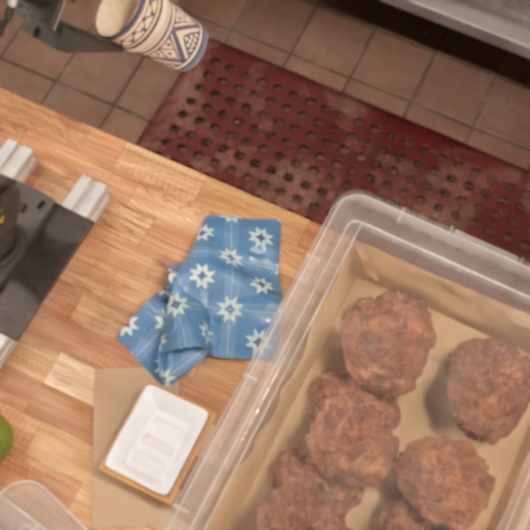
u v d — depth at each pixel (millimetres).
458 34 2839
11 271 1492
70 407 1463
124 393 1470
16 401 1466
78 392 1472
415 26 2848
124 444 1399
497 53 2816
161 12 1303
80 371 1484
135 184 1604
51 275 1491
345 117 2730
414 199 2621
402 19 2857
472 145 2700
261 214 1585
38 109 1656
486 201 2621
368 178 2660
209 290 1498
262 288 1504
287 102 2731
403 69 2791
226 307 1498
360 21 2853
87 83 2765
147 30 1300
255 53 2807
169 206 1589
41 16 1263
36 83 2764
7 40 2818
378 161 2675
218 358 1494
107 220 1579
